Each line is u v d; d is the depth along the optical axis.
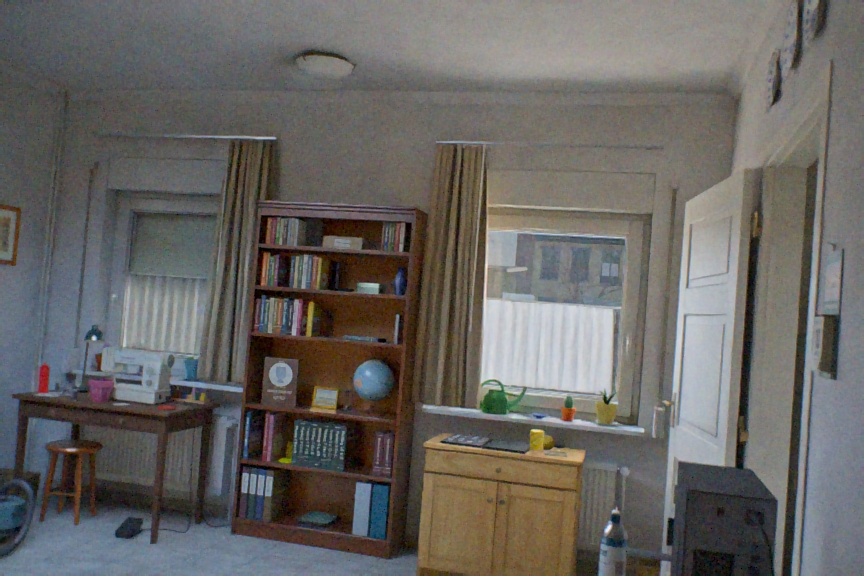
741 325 3.141
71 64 4.898
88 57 4.720
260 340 4.919
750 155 3.660
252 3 3.654
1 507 4.210
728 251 3.313
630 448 4.522
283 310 4.773
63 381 5.468
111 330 5.509
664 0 3.264
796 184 3.095
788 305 3.081
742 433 3.105
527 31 3.735
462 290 4.694
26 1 3.814
